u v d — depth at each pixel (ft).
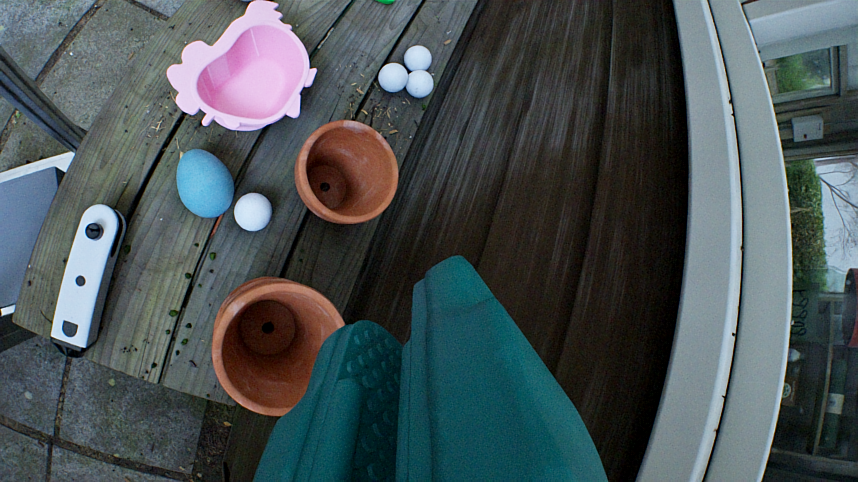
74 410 2.071
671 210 0.683
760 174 0.507
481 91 1.635
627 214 0.763
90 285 0.730
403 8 1.572
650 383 0.580
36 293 0.677
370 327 0.237
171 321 0.985
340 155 1.265
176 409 2.761
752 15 0.578
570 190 0.967
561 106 1.130
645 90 0.845
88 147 0.790
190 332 1.025
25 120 1.777
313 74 1.111
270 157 1.213
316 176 1.311
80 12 1.961
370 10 1.456
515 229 1.061
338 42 1.366
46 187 1.579
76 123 2.151
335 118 1.373
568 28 1.284
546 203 1.013
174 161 0.992
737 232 0.458
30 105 1.002
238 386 0.720
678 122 0.737
